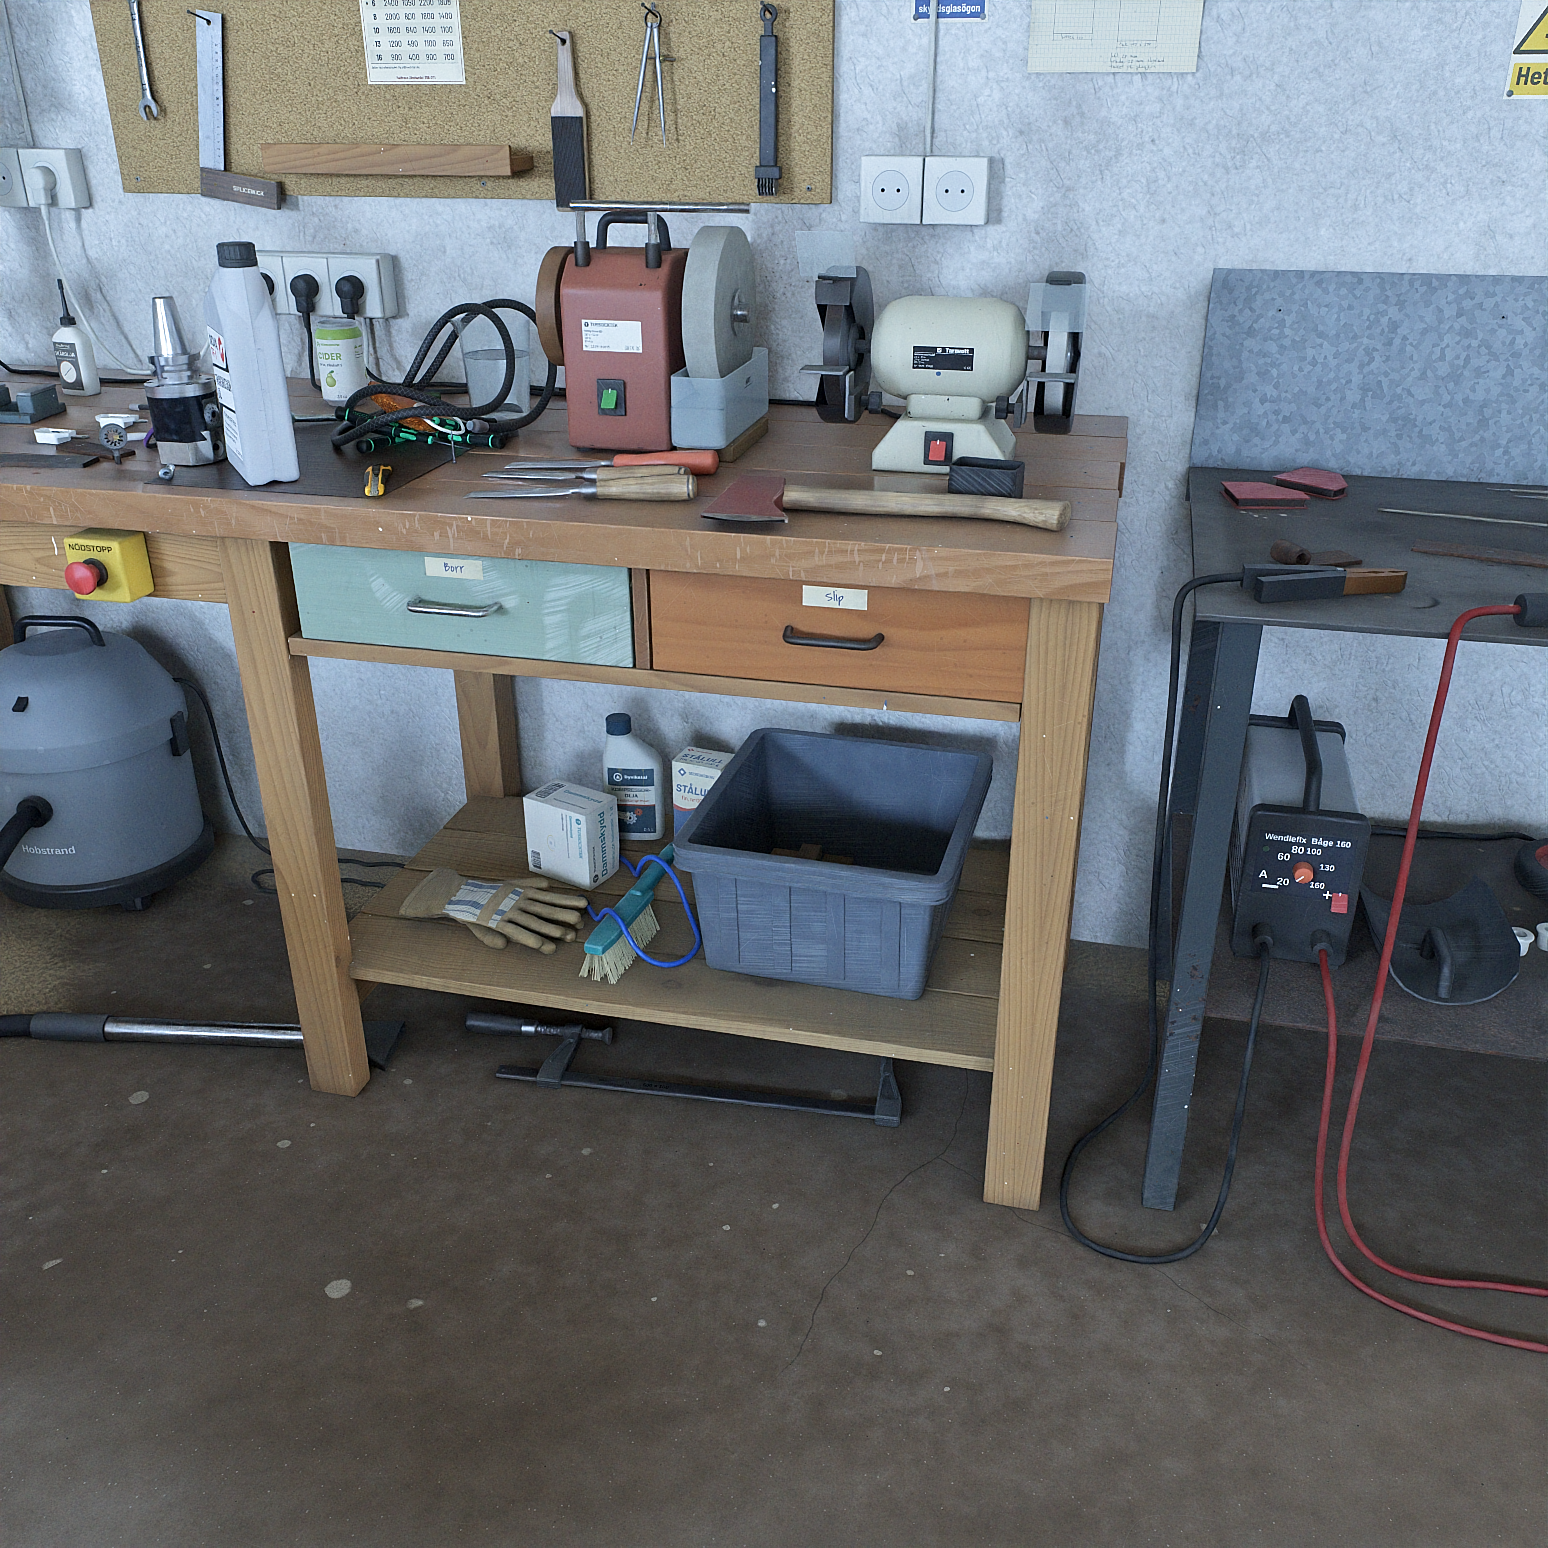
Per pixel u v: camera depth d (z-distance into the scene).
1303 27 1.782
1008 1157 1.795
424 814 2.611
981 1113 1.993
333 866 1.901
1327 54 1.787
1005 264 1.980
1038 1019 1.700
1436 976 1.749
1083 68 1.853
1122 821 2.285
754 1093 2.013
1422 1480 1.470
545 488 1.630
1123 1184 1.864
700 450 1.719
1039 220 1.947
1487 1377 1.586
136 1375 1.593
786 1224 1.801
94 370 2.165
